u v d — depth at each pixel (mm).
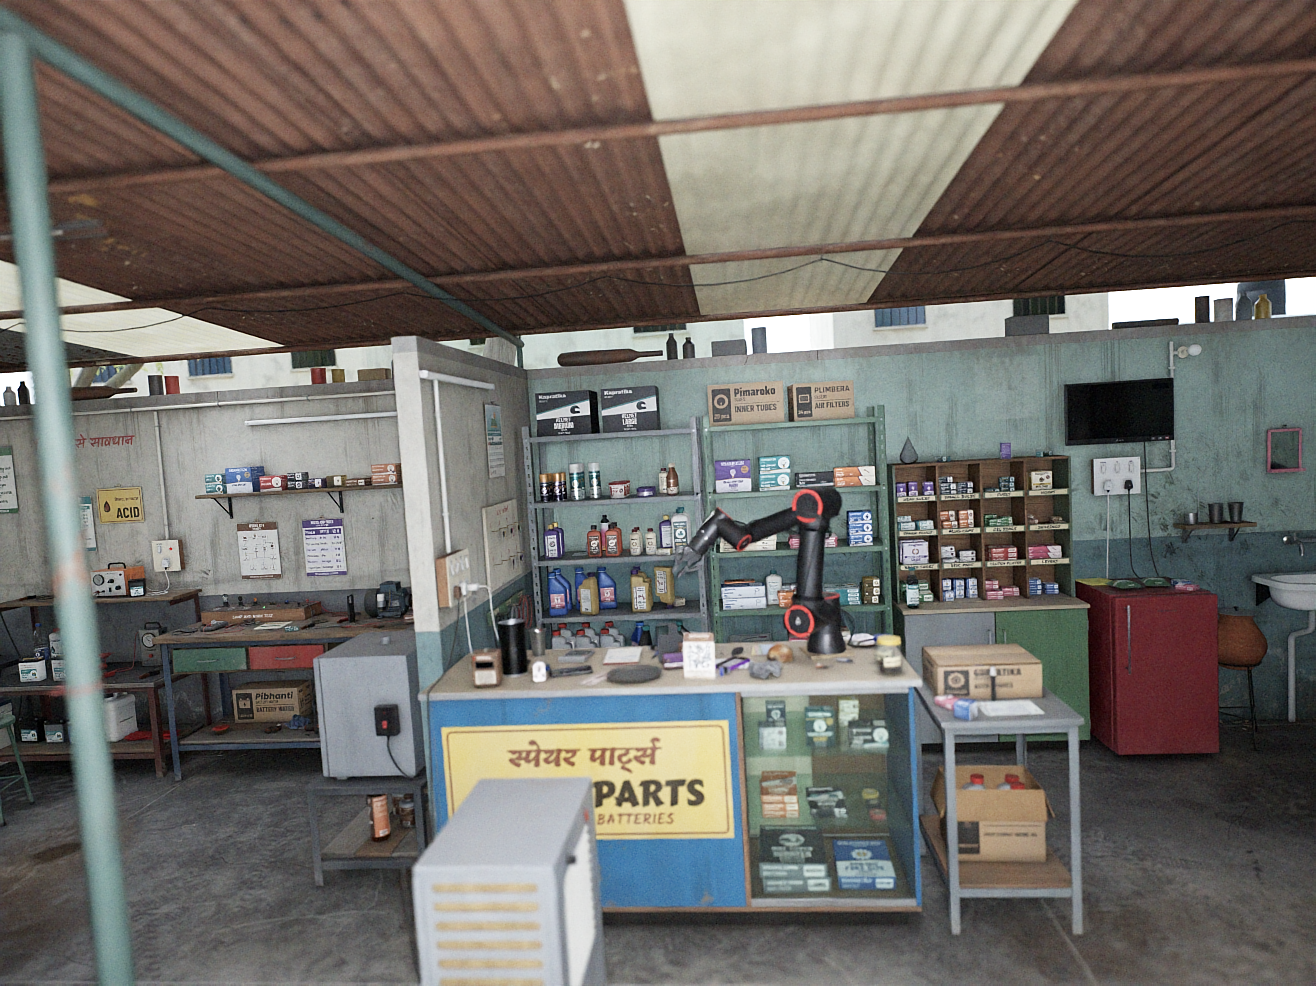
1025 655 3074
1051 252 3834
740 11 1713
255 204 2660
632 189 2705
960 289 4538
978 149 2557
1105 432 4534
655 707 2912
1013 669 2999
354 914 3220
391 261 3082
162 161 2314
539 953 1962
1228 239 3739
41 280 1510
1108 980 2591
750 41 1818
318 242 3067
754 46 1844
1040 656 4330
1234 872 3148
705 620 4539
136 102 1783
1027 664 2995
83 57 1644
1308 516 4541
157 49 1752
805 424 4408
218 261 3293
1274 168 2832
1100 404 4525
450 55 1840
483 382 3938
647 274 3802
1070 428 4550
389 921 3157
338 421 5027
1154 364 4555
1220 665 4392
